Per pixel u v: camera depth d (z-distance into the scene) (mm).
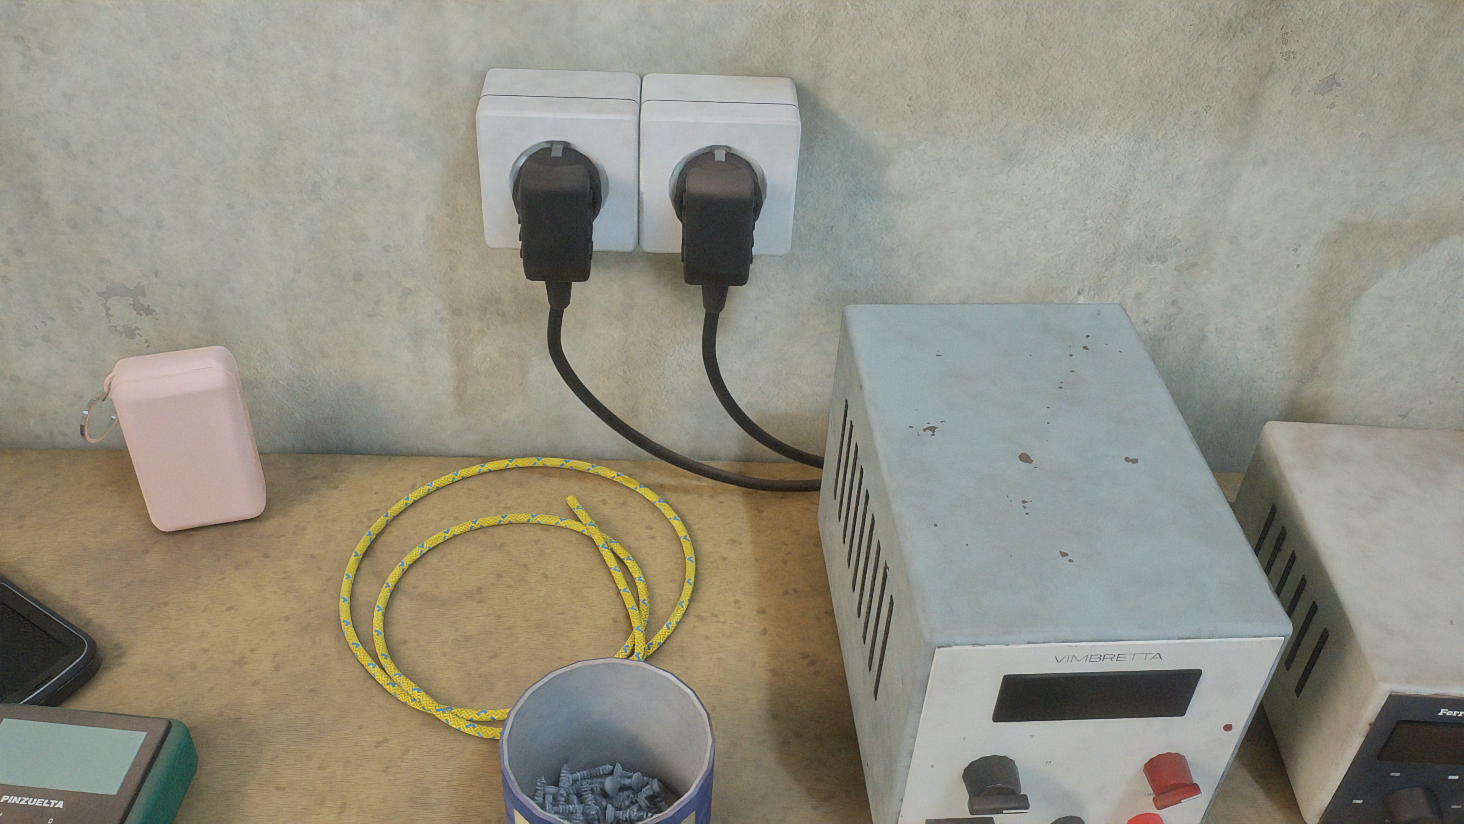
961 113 582
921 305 578
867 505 525
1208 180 605
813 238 620
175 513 627
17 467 671
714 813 534
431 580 624
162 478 612
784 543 653
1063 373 544
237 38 554
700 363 664
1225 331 659
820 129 585
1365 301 649
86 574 617
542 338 653
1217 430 699
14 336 646
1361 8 556
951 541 466
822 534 637
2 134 579
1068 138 591
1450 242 629
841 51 563
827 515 622
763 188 561
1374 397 687
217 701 565
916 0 550
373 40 555
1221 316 653
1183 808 502
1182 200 612
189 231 611
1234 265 635
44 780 492
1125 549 467
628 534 653
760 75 569
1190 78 574
